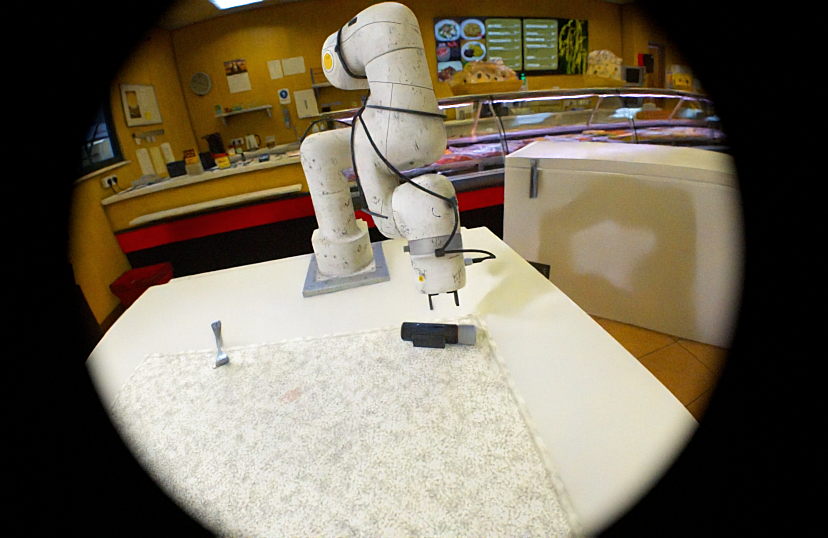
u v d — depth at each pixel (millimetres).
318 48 3872
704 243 1137
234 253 2572
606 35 4498
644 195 1234
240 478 276
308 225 2610
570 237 1526
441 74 4308
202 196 2315
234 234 2506
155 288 706
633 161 1219
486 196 2183
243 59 3723
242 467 288
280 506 251
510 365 385
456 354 409
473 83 2232
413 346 431
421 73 341
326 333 487
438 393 356
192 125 3909
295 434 323
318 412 348
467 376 374
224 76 3758
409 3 3850
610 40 4545
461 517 232
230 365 433
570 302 484
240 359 443
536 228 1623
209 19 3414
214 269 2591
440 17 3998
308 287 602
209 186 2297
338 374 400
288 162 2332
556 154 1491
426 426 318
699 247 1157
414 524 231
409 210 390
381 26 317
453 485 259
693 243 1169
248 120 4056
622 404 306
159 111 3103
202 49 3551
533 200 1571
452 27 4062
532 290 528
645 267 1344
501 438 294
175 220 2317
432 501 248
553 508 225
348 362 419
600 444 272
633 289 1419
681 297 1280
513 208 1658
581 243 1502
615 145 1611
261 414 350
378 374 393
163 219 2312
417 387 368
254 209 2442
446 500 247
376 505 249
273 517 241
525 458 271
